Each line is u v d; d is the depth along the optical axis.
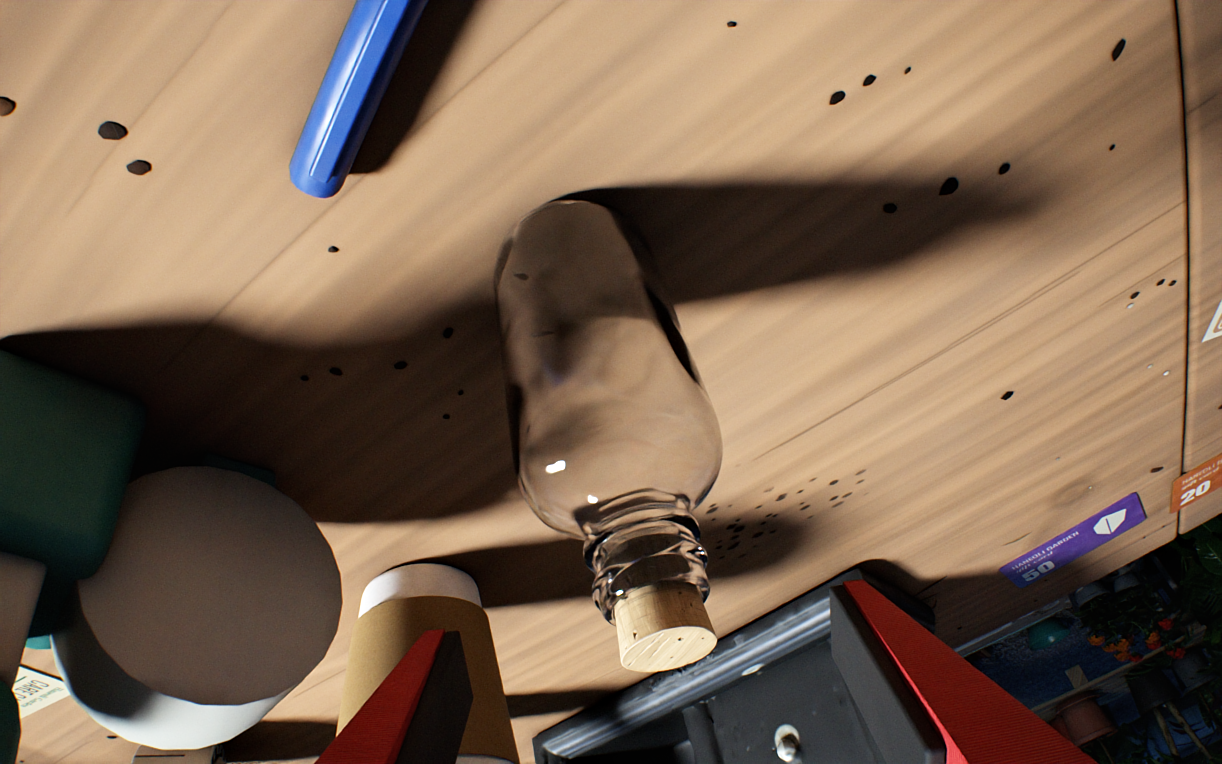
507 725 0.229
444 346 0.185
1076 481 0.331
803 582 0.342
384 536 0.241
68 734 0.311
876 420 0.253
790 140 0.162
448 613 0.241
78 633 0.145
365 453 0.209
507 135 0.147
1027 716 0.062
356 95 0.121
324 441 0.201
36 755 0.325
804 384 0.229
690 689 0.371
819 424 0.247
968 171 0.179
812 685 0.346
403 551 0.250
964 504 0.319
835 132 0.163
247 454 0.198
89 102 0.121
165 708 0.148
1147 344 0.257
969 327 0.226
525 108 0.143
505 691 0.365
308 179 0.133
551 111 0.145
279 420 0.191
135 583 0.155
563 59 0.137
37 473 0.141
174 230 0.144
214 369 0.174
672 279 0.185
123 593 0.151
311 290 0.164
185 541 0.170
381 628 0.234
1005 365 0.246
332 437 0.201
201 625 0.160
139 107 0.125
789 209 0.176
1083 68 0.162
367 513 0.230
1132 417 0.297
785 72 0.149
